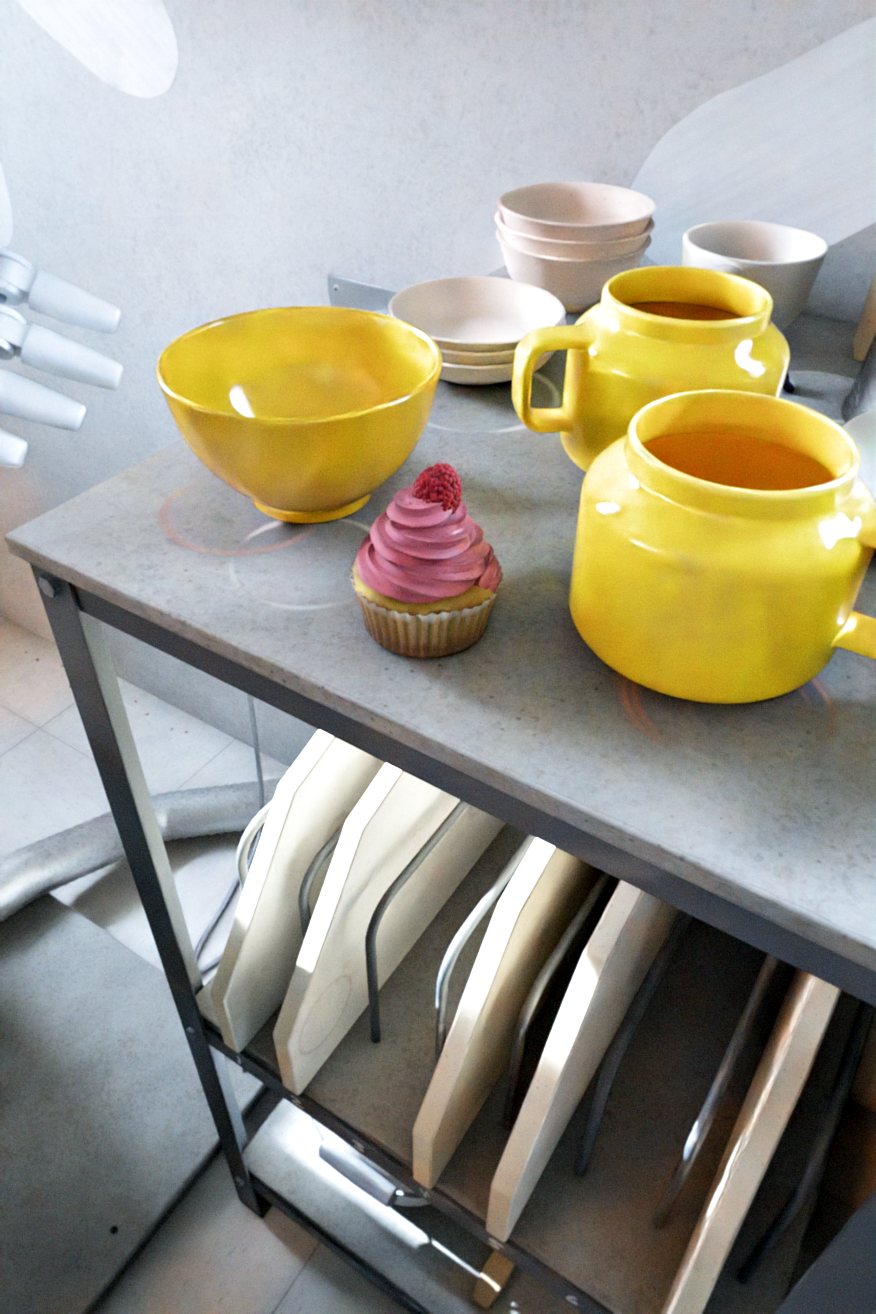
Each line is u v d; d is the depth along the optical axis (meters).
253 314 0.502
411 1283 0.905
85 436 1.368
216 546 0.468
